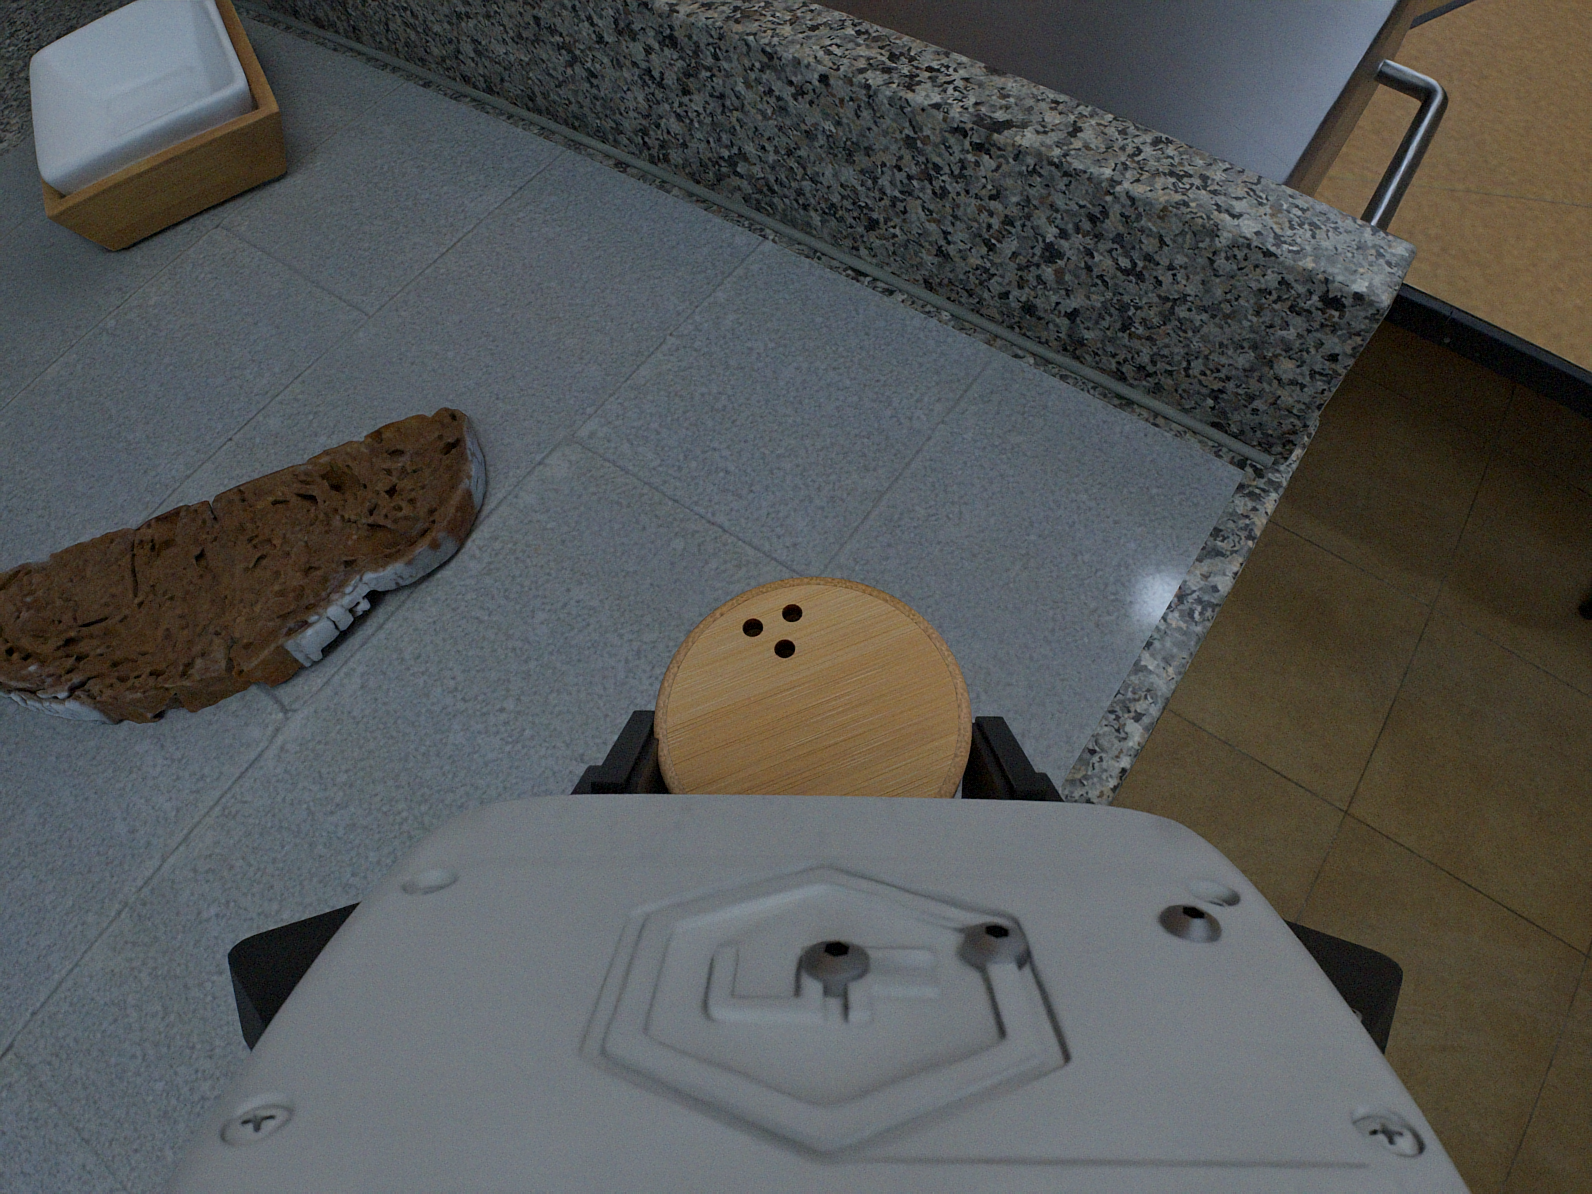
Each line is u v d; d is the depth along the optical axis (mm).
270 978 111
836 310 332
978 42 409
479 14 355
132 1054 224
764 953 85
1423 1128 65
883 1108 64
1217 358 283
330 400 320
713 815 112
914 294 337
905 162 295
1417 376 1401
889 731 174
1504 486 1308
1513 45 1233
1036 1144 61
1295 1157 61
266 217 365
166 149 333
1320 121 383
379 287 344
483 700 268
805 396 315
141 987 232
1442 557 1257
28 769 260
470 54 380
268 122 344
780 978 81
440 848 104
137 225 351
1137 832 111
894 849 104
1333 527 1281
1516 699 1160
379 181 372
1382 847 1082
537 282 342
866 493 297
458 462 285
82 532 298
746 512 295
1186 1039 73
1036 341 323
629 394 317
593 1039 73
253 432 314
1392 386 1392
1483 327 981
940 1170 59
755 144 328
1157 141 264
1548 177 1097
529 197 363
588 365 323
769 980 81
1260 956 87
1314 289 244
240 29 371
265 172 366
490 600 283
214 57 352
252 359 330
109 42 368
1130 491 295
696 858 101
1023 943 84
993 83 277
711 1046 72
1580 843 1072
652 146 361
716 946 86
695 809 113
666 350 325
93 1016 229
